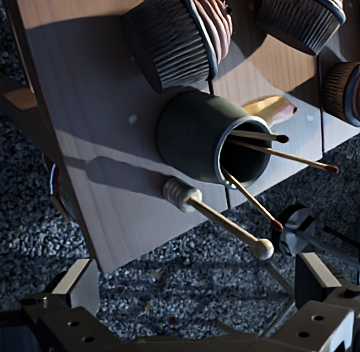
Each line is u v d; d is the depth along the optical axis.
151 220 0.334
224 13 0.252
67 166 0.282
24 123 0.530
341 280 0.144
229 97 0.339
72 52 0.259
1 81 0.727
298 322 0.097
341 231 1.971
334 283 0.132
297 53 0.366
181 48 0.236
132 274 1.349
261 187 0.392
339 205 1.893
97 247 0.314
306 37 0.292
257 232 1.623
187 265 1.492
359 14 0.397
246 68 0.339
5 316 0.124
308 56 0.374
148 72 0.263
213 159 0.266
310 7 0.284
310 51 0.310
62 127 0.271
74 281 0.142
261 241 0.250
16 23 0.246
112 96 0.284
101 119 0.285
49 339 0.098
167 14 0.233
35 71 0.252
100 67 0.273
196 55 0.241
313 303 0.106
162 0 0.237
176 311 1.511
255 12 0.327
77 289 0.140
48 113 0.264
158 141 0.309
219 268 1.568
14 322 0.120
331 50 0.389
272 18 0.295
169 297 1.466
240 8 0.318
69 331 0.096
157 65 0.236
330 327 0.093
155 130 0.311
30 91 0.608
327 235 1.907
